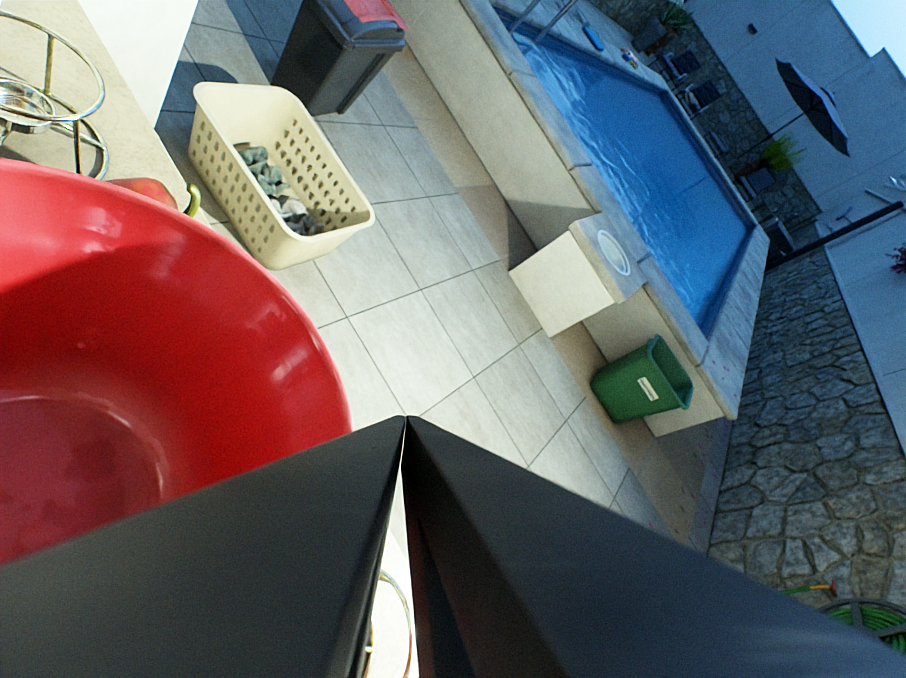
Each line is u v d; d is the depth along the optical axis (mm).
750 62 13264
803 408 3568
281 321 303
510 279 2617
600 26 9335
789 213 13547
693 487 2973
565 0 7945
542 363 2451
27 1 435
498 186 3026
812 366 4137
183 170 1537
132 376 332
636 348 2831
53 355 307
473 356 2101
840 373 3760
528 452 2057
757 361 4969
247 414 327
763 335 5619
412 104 2765
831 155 12883
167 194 359
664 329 2706
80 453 311
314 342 297
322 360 296
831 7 12042
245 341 317
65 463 303
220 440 334
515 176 2941
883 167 12377
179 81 1690
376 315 1820
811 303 5718
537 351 2471
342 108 2213
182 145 1577
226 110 1552
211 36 1901
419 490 59
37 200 242
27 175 230
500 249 2692
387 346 1786
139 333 318
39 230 254
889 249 6060
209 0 1990
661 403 2453
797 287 6730
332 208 1750
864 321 4471
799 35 12533
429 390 1829
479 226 2650
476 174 2910
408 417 73
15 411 298
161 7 1117
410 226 2220
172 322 316
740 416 4020
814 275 6819
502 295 2488
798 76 11000
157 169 446
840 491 2546
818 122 11695
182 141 1584
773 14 12698
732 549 2600
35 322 290
